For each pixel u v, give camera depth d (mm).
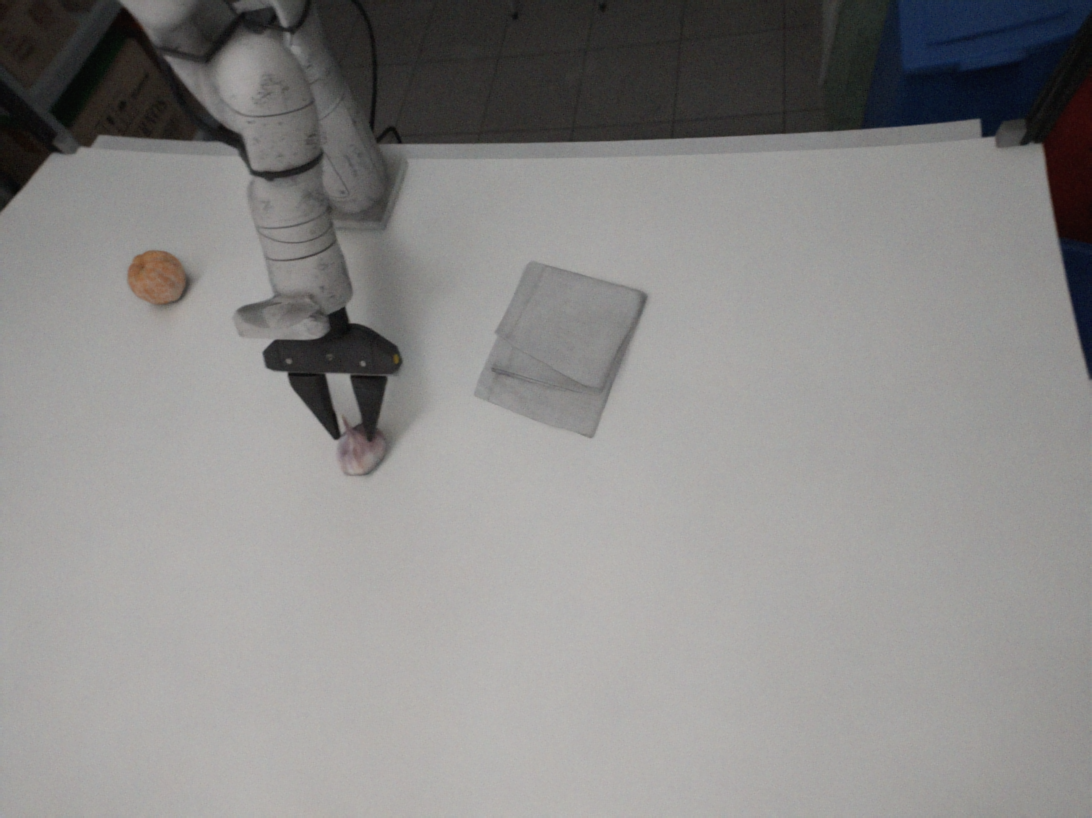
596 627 638
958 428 662
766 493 667
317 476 783
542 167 956
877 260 770
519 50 2401
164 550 777
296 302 617
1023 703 554
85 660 732
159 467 834
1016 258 737
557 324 808
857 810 538
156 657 717
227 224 1029
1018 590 589
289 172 572
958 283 736
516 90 2301
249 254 988
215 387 879
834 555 627
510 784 591
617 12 2386
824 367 719
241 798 634
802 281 776
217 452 828
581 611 648
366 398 704
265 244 609
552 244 883
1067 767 536
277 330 600
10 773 695
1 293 1032
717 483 681
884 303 742
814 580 620
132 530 798
